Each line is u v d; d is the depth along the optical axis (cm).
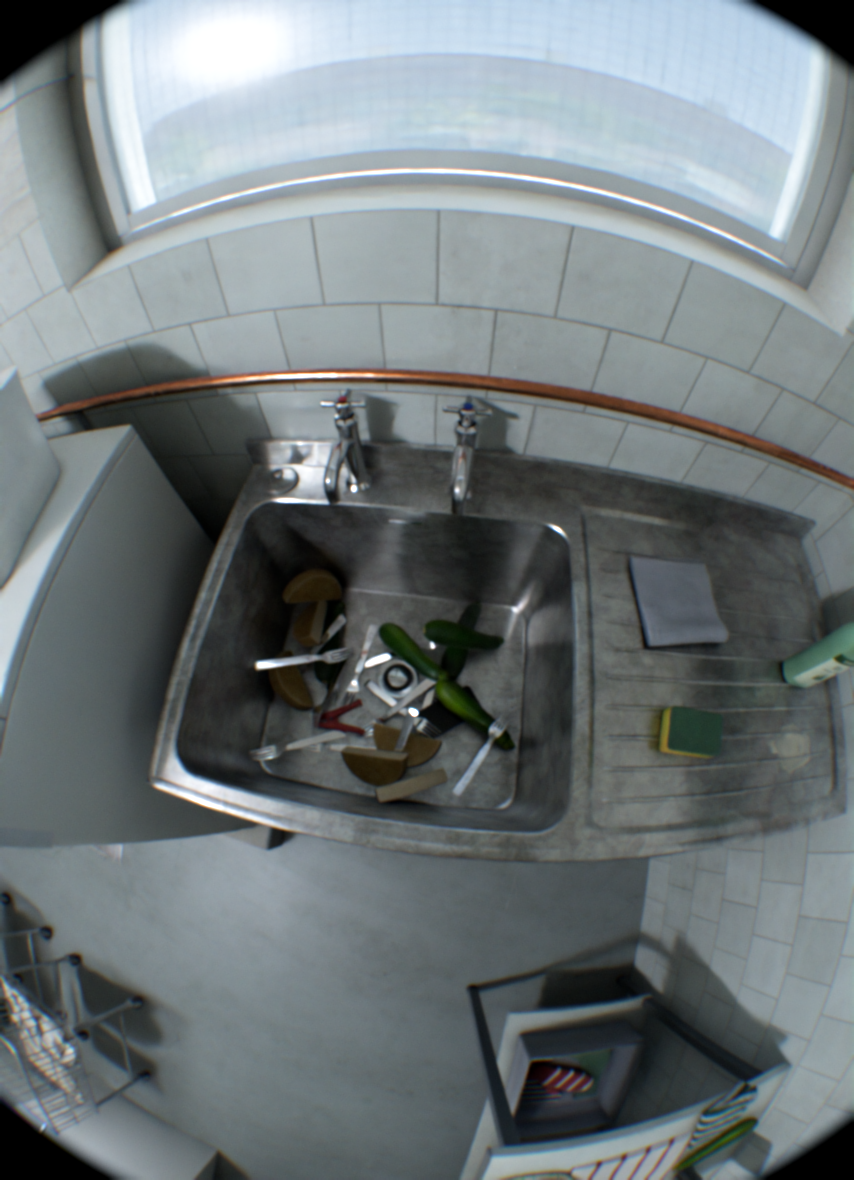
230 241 34.3
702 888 79.6
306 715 80.9
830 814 41.4
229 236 33.6
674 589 60.9
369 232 34.9
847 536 55.7
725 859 75.5
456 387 56.0
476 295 42.1
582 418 57.6
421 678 85.2
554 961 97.2
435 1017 86.8
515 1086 52.1
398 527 72.6
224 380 51.0
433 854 43.9
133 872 103.4
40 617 36.2
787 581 63.6
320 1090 63.9
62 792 37.2
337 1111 57.5
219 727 61.6
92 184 23.8
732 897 66.1
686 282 33.8
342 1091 64.7
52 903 86.1
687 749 47.1
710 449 56.9
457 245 36.1
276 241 35.3
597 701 53.8
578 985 91.4
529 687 79.7
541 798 58.3
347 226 34.1
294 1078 66.0
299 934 100.9
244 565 68.0
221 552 63.5
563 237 33.0
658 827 44.9
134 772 55.1
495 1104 32.5
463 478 53.3
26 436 34.2
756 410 47.1
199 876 107.2
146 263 34.5
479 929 104.4
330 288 42.2
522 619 91.7
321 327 47.8
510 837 45.0
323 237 35.3
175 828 65.5
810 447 49.0
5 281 26.2
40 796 32.7
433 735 78.0
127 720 54.6
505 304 42.7
